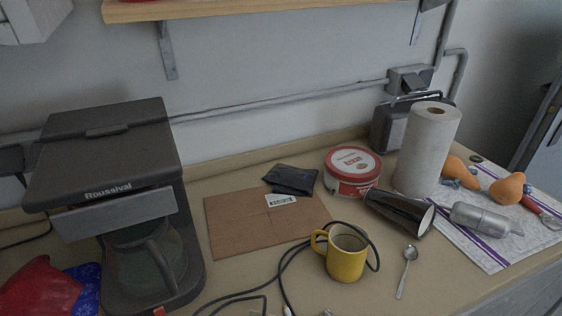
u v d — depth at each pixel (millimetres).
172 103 748
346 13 809
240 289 591
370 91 988
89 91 661
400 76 932
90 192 379
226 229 714
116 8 442
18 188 707
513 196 731
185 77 727
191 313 553
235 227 719
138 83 692
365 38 874
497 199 761
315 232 605
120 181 389
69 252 669
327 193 823
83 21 593
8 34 334
